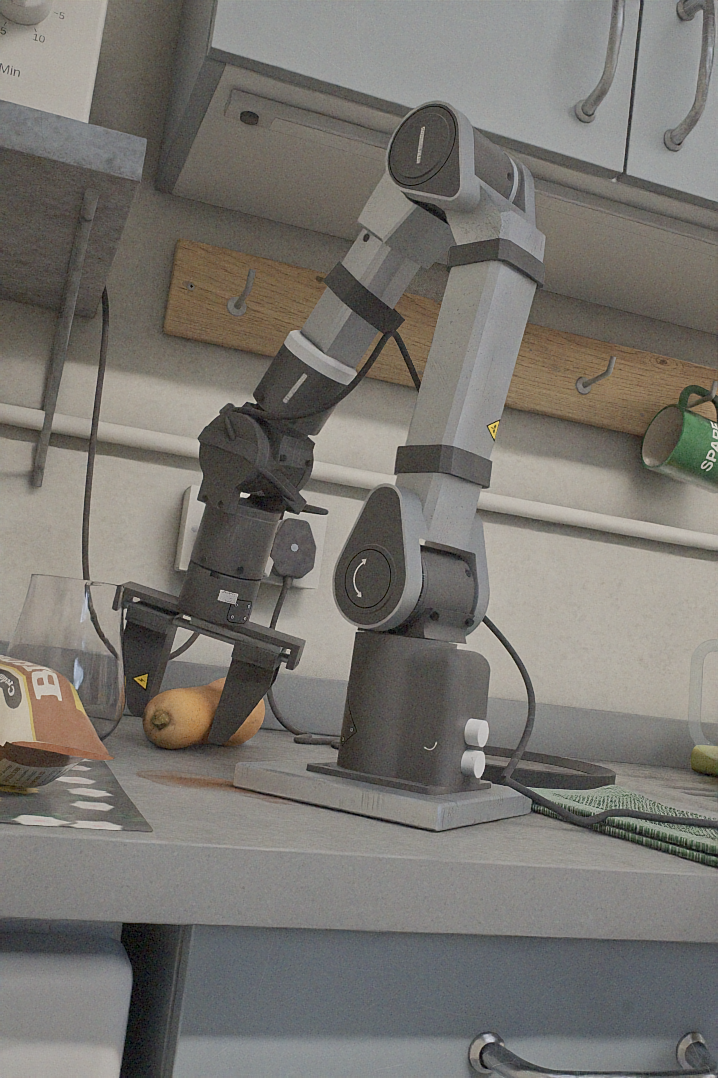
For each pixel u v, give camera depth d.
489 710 1.175
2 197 0.781
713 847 0.583
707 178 0.966
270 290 1.115
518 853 0.546
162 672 0.833
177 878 0.464
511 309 0.671
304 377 0.752
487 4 0.900
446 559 0.679
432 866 0.504
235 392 1.120
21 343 1.051
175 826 0.501
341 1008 0.521
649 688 1.267
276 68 0.837
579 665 1.238
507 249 0.652
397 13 0.872
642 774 1.131
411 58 0.874
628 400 1.253
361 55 0.859
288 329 1.119
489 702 1.176
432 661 0.639
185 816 0.531
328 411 0.774
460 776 0.640
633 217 0.997
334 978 0.521
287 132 0.912
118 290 1.085
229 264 1.102
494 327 0.663
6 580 1.033
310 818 0.573
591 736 1.216
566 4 0.927
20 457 1.044
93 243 0.854
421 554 0.658
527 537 1.225
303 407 0.759
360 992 0.525
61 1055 0.479
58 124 0.707
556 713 1.203
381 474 1.148
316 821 0.566
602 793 0.780
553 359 1.223
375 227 0.722
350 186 1.032
